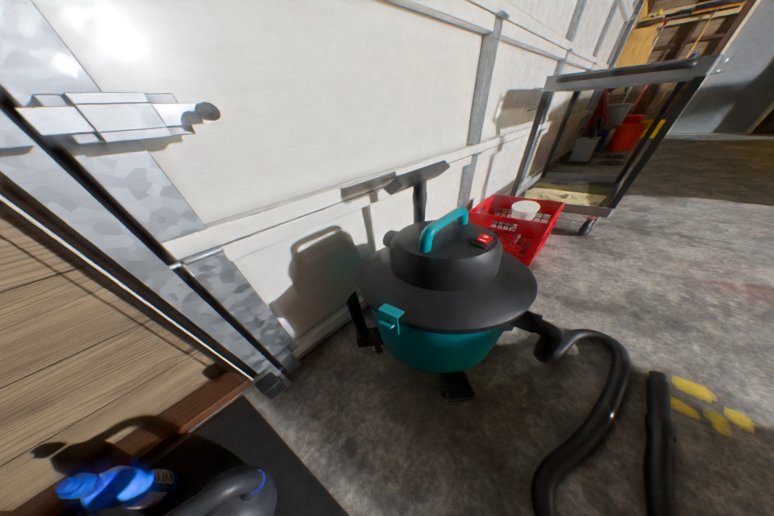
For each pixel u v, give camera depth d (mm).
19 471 466
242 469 467
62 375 452
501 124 1226
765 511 434
